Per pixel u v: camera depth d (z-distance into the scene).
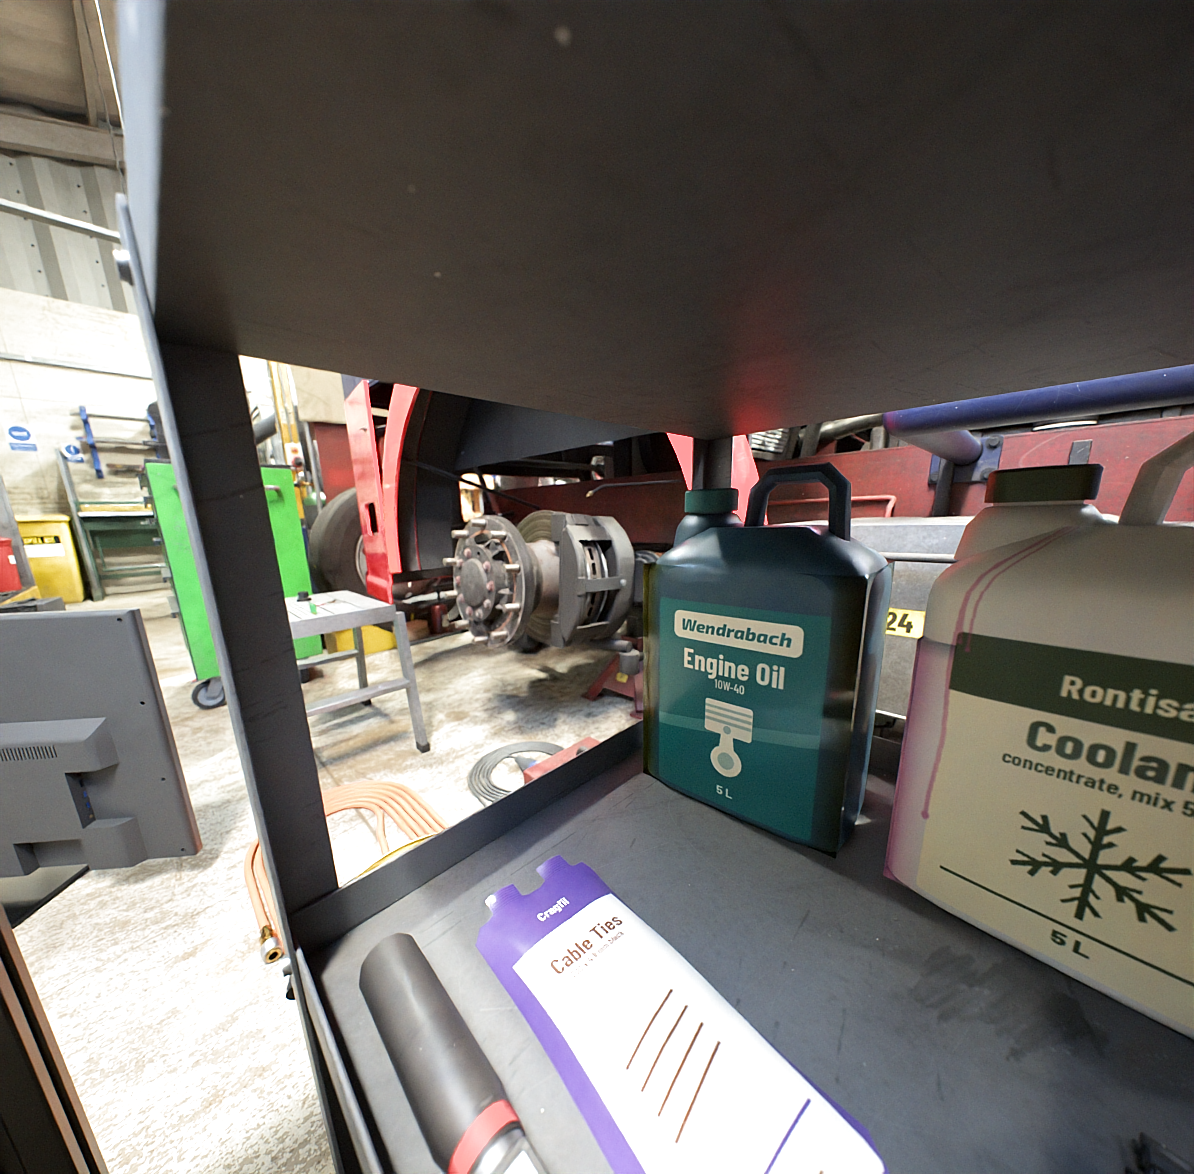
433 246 0.136
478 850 0.366
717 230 0.133
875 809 0.400
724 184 0.114
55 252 4.724
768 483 0.370
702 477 0.536
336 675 2.237
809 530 0.337
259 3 0.071
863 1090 0.208
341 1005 0.252
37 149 4.467
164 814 0.926
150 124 0.099
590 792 0.438
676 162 0.106
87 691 0.857
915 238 0.140
